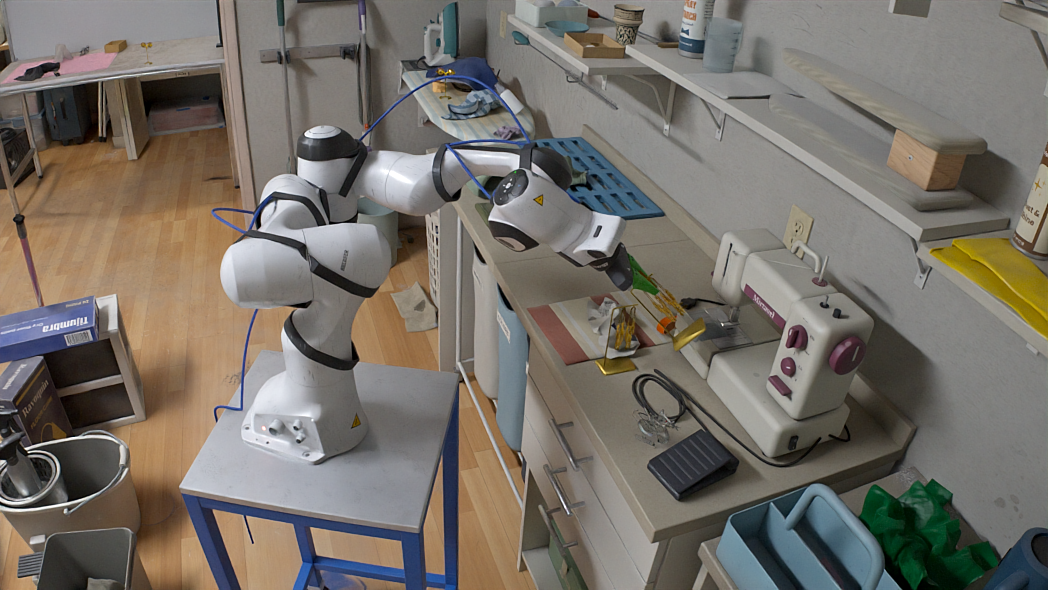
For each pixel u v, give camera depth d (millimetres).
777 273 1166
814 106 1232
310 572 1730
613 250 1090
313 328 1071
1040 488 936
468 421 2529
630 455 1175
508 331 2054
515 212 1088
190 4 3842
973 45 961
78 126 4390
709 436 1152
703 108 1715
